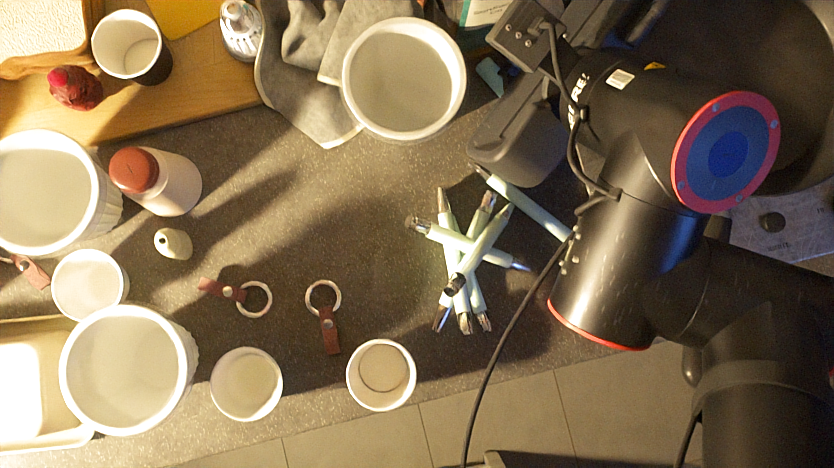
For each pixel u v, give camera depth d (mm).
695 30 679
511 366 703
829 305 486
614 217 485
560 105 558
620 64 517
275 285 709
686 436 485
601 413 1593
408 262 711
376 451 1586
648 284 486
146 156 610
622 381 1598
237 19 640
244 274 710
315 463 1584
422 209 715
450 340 705
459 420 1592
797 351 458
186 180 676
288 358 704
